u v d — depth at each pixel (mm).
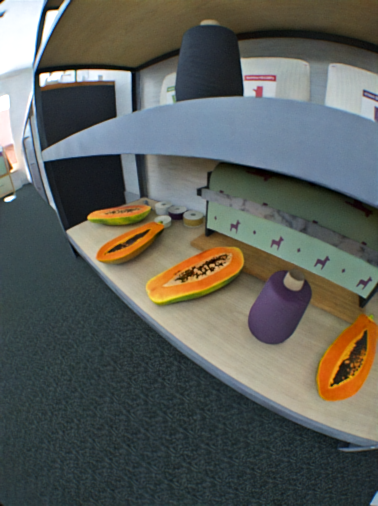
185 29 269
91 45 262
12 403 223
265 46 287
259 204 397
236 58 144
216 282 405
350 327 286
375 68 135
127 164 1009
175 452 239
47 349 403
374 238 259
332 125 53
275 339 289
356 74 139
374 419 140
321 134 59
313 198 329
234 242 603
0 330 400
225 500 130
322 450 189
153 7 147
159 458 223
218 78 154
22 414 212
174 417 310
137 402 333
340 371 222
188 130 103
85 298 585
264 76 246
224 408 329
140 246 520
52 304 545
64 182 797
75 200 898
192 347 334
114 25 192
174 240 641
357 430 139
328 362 237
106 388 350
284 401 233
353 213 282
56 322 487
